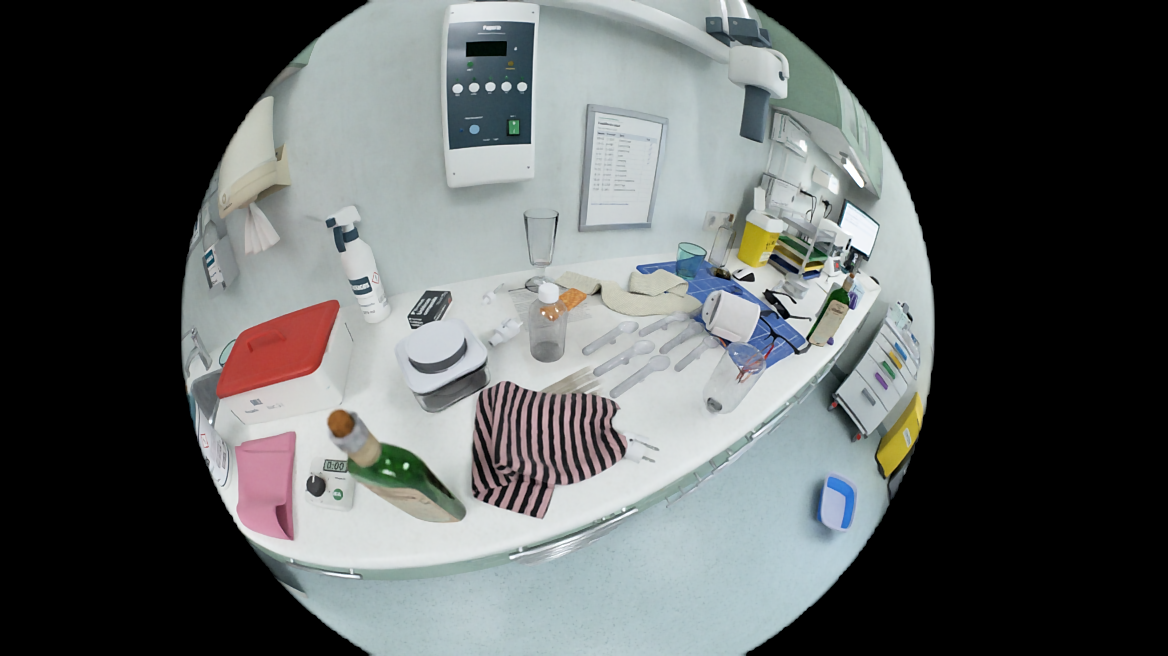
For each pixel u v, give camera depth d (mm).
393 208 493
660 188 698
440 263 617
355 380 408
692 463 330
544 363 467
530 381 437
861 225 976
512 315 566
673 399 415
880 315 1076
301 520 202
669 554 828
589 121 512
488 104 366
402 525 246
